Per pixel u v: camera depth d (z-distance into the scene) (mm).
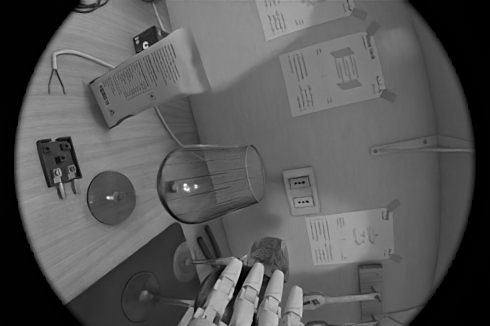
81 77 260
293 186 496
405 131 406
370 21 381
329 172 473
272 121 488
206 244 487
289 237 537
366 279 478
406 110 397
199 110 538
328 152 465
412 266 454
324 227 502
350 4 384
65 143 222
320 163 475
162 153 403
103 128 287
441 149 306
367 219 467
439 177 400
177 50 214
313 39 423
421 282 452
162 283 329
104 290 233
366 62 401
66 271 198
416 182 418
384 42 382
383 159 432
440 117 358
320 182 484
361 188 458
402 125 406
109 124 292
